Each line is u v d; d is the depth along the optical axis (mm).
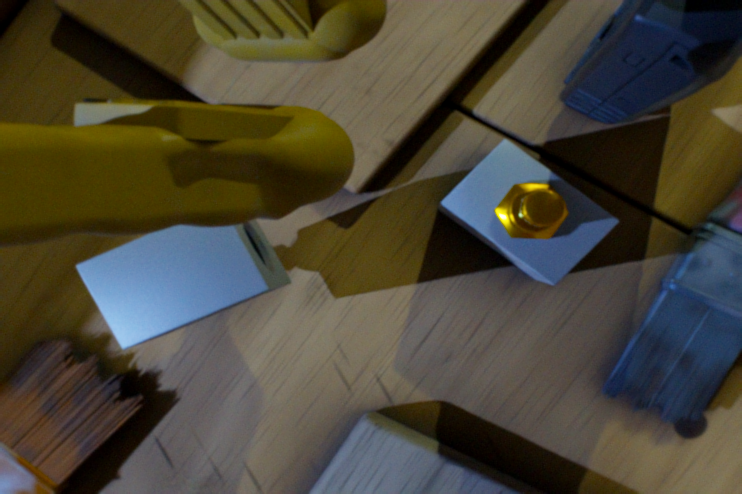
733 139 334
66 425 335
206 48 331
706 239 321
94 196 112
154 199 120
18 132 100
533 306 338
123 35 332
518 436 339
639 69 237
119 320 263
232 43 156
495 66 338
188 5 146
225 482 344
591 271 337
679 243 335
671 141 335
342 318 341
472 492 322
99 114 128
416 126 329
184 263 262
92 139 111
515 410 339
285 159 141
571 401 338
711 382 325
